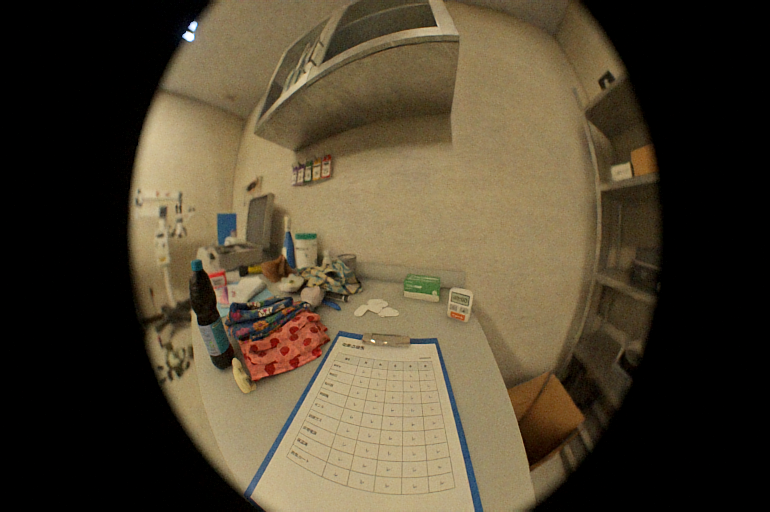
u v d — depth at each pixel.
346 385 0.147
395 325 0.304
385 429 0.092
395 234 0.565
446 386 0.148
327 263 0.546
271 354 0.133
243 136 1.174
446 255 0.515
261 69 0.631
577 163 0.283
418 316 0.338
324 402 0.112
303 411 0.088
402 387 0.153
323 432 0.072
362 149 0.588
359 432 0.085
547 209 0.380
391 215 0.566
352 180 0.608
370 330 0.282
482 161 0.457
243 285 0.305
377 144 0.568
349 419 0.099
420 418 0.106
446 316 0.331
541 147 0.365
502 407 0.088
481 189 0.466
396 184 0.554
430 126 0.503
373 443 0.074
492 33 0.331
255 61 0.482
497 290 0.462
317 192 0.670
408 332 0.280
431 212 0.523
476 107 0.442
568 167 0.314
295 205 0.727
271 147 0.826
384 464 0.050
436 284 0.404
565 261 0.348
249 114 1.151
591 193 0.251
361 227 0.605
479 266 0.481
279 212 0.785
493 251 0.464
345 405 0.116
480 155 0.458
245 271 0.390
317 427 0.076
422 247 0.539
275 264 0.458
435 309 0.366
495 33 0.324
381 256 0.586
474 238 0.483
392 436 0.084
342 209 0.629
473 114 0.450
